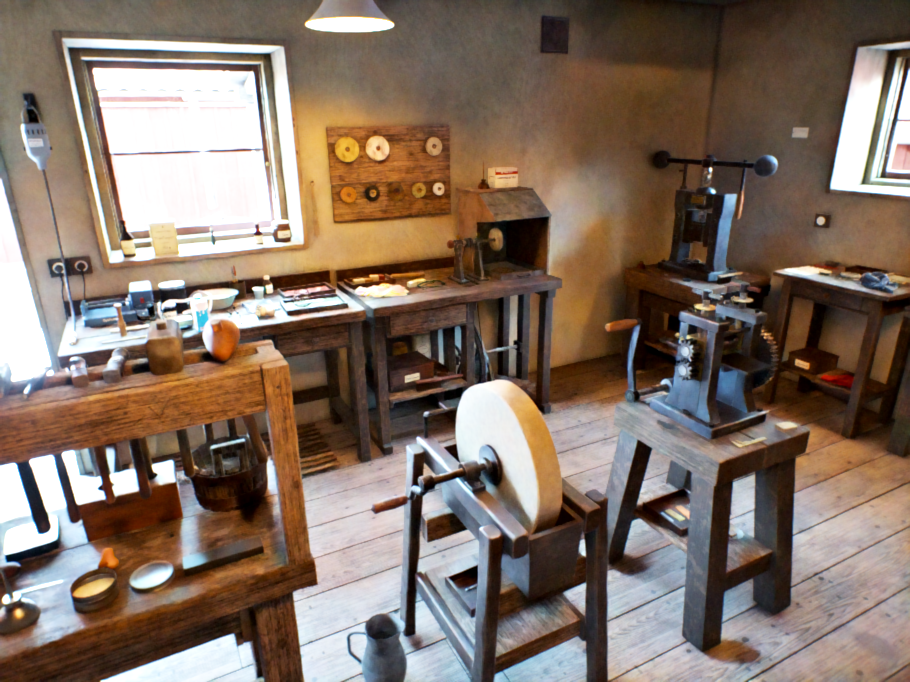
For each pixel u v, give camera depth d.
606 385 4.198
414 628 2.157
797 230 4.006
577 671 2.028
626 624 2.213
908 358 3.541
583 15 3.747
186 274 3.161
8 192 2.710
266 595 1.269
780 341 3.738
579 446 3.422
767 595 2.250
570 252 4.259
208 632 1.296
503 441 1.659
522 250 3.787
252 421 1.267
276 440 1.172
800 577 2.425
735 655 2.078
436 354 3.892
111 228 3.211
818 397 3.968
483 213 3.452
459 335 4.047
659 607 2.287
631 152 4.236
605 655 1.847
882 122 3.726
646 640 2.144
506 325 4.075
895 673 2.009
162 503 1.410
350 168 3.359
